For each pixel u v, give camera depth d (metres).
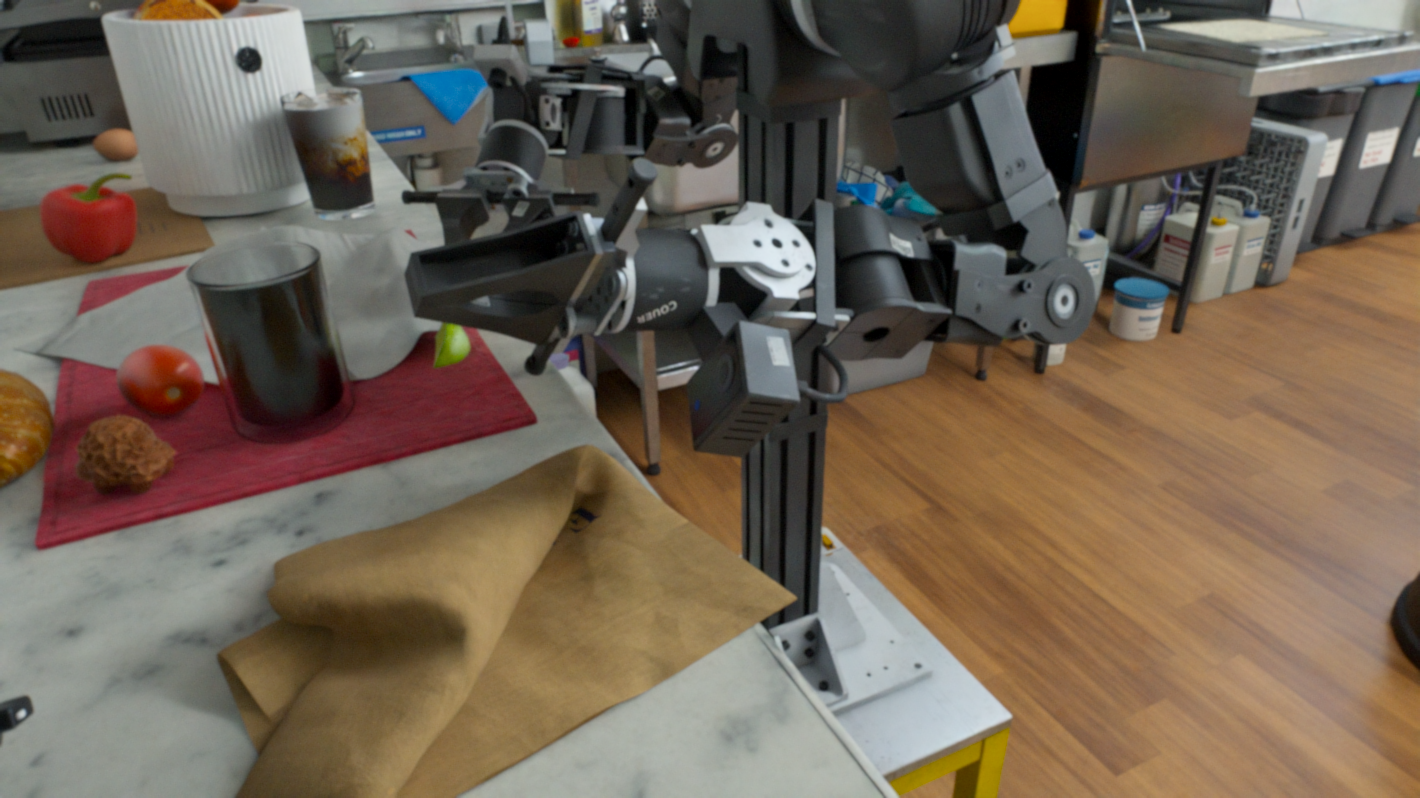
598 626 0.468
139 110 1.020
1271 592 1.822
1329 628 1.733
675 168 1.965
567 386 0.706
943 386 2.580
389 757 0.384
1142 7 2.647
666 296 0.498
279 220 1.072
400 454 0.620
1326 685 1.613
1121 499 2.102
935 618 1.779
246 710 0.429
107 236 0.930
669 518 0.553
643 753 0.408
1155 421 2.394
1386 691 1.598
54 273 0.926
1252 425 2.367
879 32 0.559
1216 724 1.545
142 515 0.564
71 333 0.796
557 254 0.487
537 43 1.955
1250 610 1.780
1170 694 1.603
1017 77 2.211
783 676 0.446
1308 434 2.325
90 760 0.410
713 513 2.087
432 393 0.691
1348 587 1.830
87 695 0.444
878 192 2.483
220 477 0.599
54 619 0.491
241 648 0.444
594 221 0.469
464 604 0.432
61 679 0.453
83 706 0.438
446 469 0.609
